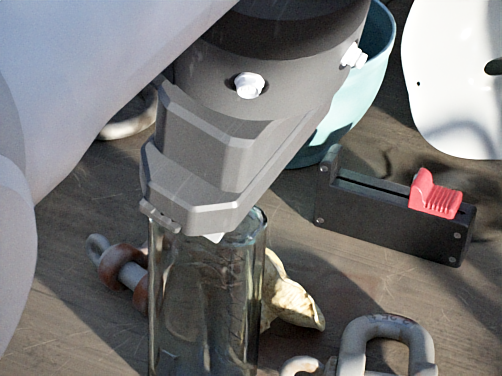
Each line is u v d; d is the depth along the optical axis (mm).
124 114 965
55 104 301
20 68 293
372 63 844
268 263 754
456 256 824
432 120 918
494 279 824
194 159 542
